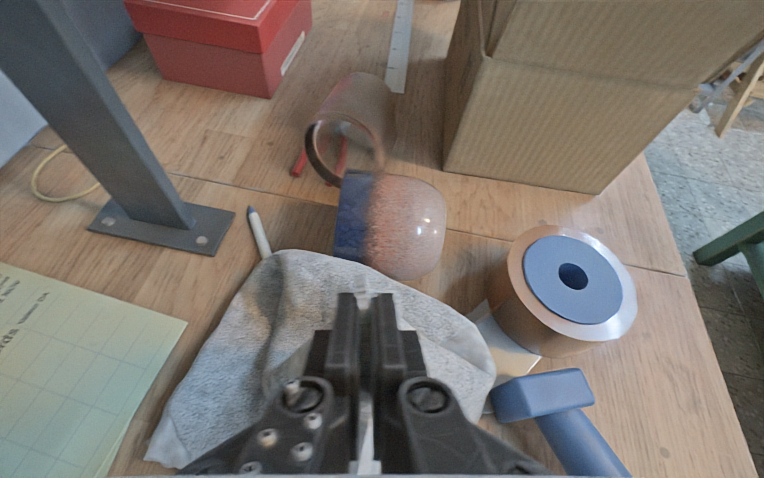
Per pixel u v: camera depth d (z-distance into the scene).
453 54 0.438
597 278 0.265
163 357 0.259
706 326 1.306
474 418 0.227
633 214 0.374
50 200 0.326
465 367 0.168
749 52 2.132
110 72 0.439
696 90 0.275
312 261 0.243
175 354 0.263
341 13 0.564
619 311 0.253
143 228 0.314
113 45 0.448
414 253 0.249
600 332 0.243
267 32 0.379
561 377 0.224
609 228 0.361
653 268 0.339
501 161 0.362
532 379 0.222
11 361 0.250
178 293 0.289
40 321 0.266
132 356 0.257
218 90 0.435
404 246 0.246
